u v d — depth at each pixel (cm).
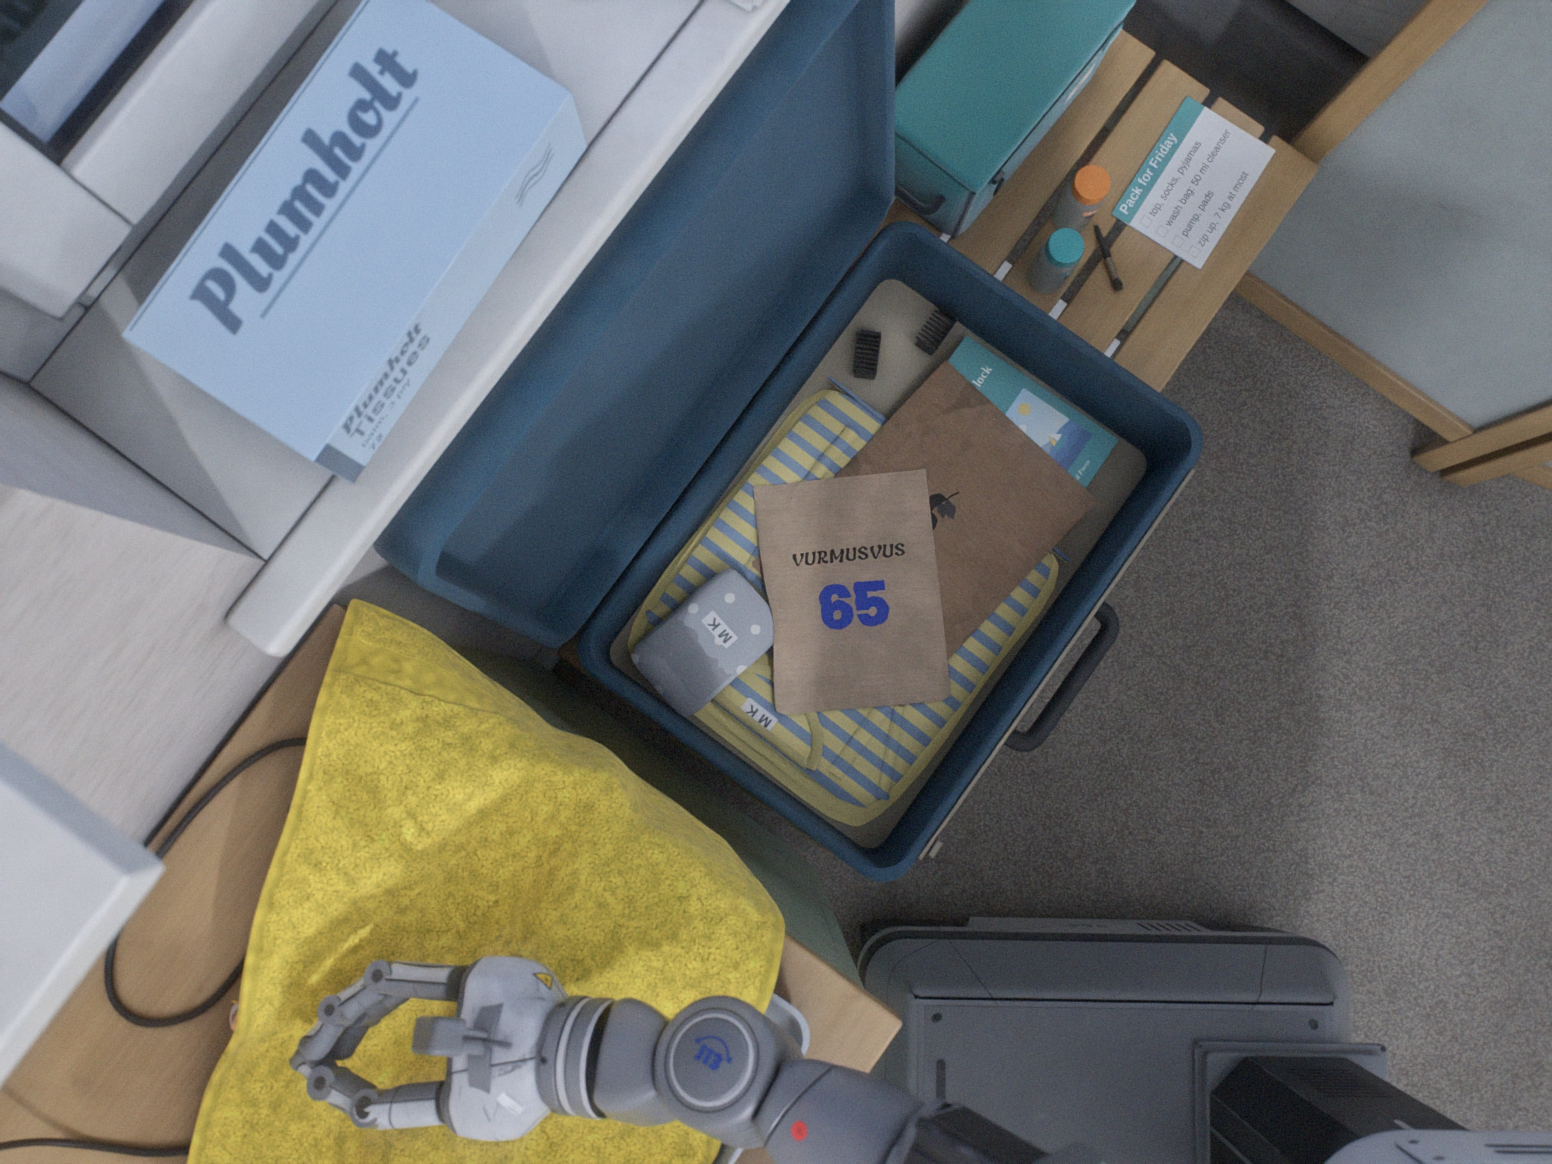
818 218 107.0
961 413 119.9
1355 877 164.4
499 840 76.3
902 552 118.7
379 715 73.4
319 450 60.7
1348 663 167.0
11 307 62.3
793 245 105.8
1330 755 165.9
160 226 68.0
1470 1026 162.8
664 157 69.9
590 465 96.7
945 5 125.2
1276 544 168.4
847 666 117.8
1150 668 166.6
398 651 77.5
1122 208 125.5
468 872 75.9
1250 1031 136.7
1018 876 163.9
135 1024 75.3
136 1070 75.4
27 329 64.3
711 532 119.2
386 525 75.0
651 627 118.2
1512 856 164.9
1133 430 119.5
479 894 76.2
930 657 117.7
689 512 111.4
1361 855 164.7
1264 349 171.0
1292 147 126.5
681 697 114.9
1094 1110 135.7
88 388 67.1
